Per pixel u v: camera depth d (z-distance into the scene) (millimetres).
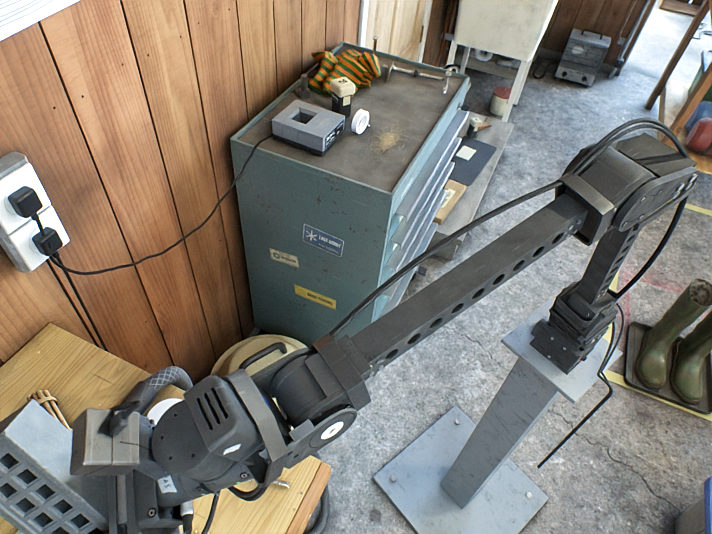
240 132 1295
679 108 3112
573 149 3086
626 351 2073
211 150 1257
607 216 497
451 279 490
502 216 2619
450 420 1817
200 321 1534
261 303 1766
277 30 1338
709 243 2575
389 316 478
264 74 1357
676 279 2387
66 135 847
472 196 2432
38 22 736
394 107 1443
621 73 3836
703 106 2793
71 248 948
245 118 1349
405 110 1436
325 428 429
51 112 805
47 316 955
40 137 803
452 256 2352
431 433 1780
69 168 877
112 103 914
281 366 457
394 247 1434
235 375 415
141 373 901
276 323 1816
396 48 2354
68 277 896
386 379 1928
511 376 1094
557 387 937
